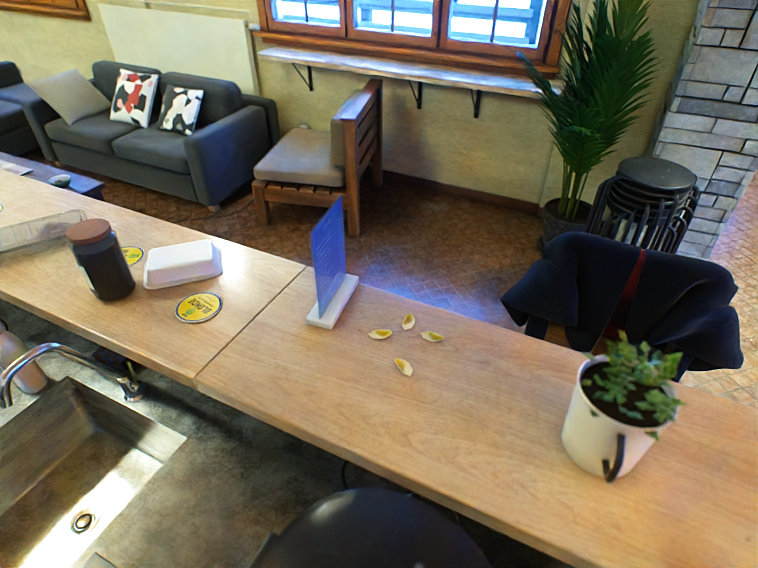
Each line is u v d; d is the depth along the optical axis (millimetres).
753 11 1977
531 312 1464
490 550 874
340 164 3072
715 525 693
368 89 3201
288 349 965
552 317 1410
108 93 4051
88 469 1220
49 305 1071
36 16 4666
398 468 764
